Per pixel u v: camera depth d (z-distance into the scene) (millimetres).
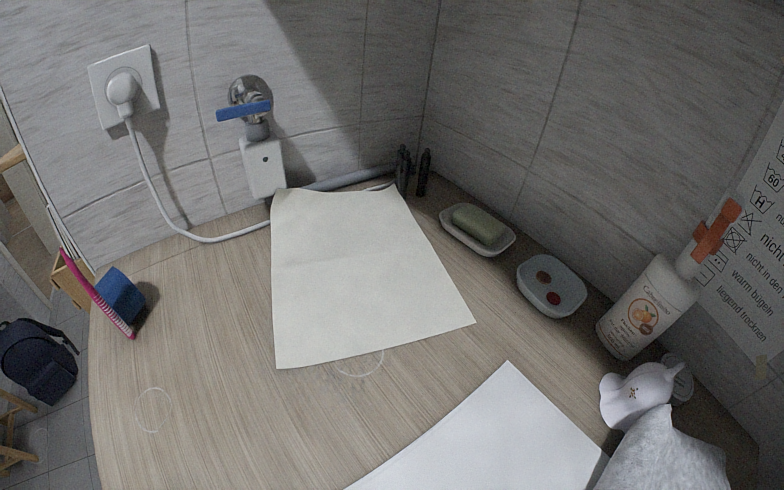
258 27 260
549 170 369
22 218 1283
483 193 487
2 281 466
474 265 370
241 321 263
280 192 371
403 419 216
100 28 127
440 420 214
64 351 670
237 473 155
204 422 179
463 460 188
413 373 250
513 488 169
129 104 192
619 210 304
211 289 285
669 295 203
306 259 341
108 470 107
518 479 175
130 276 271
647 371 194
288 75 328
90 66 140
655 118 225
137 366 194
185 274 294
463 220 399
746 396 168
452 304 317
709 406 204
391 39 384
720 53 127
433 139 535
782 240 125
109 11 123
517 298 334
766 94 101
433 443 198
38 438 371
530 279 354
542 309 309
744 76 115
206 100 277
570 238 379
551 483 169
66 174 180
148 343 216
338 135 443
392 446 197
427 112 519
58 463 363
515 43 324
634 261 305
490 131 425
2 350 325
